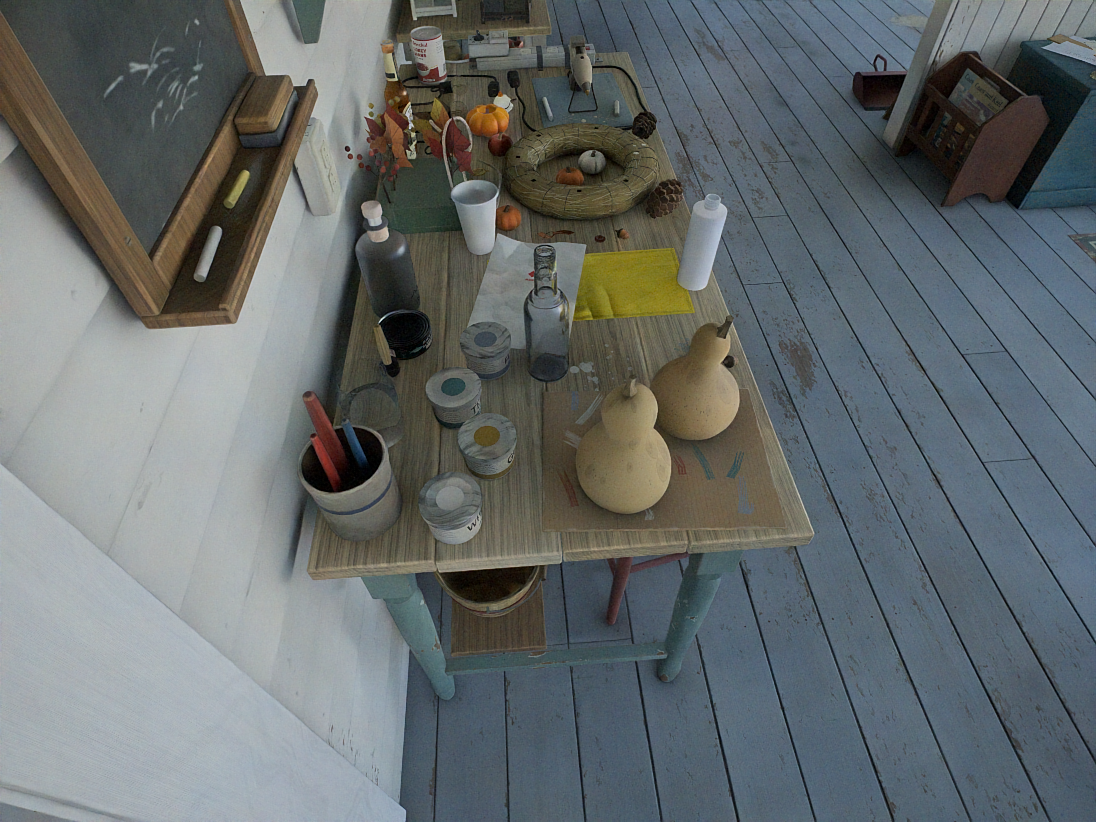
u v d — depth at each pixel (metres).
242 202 0.607
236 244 0.563
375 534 0.774
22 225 0.410
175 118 0.562
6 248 0.396
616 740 1.324
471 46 1.618
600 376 0.954
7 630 0.348
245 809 0.602
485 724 1.350
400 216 1.174
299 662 0.806
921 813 1.228
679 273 1.069
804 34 3.703
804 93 3.214
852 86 3.201
